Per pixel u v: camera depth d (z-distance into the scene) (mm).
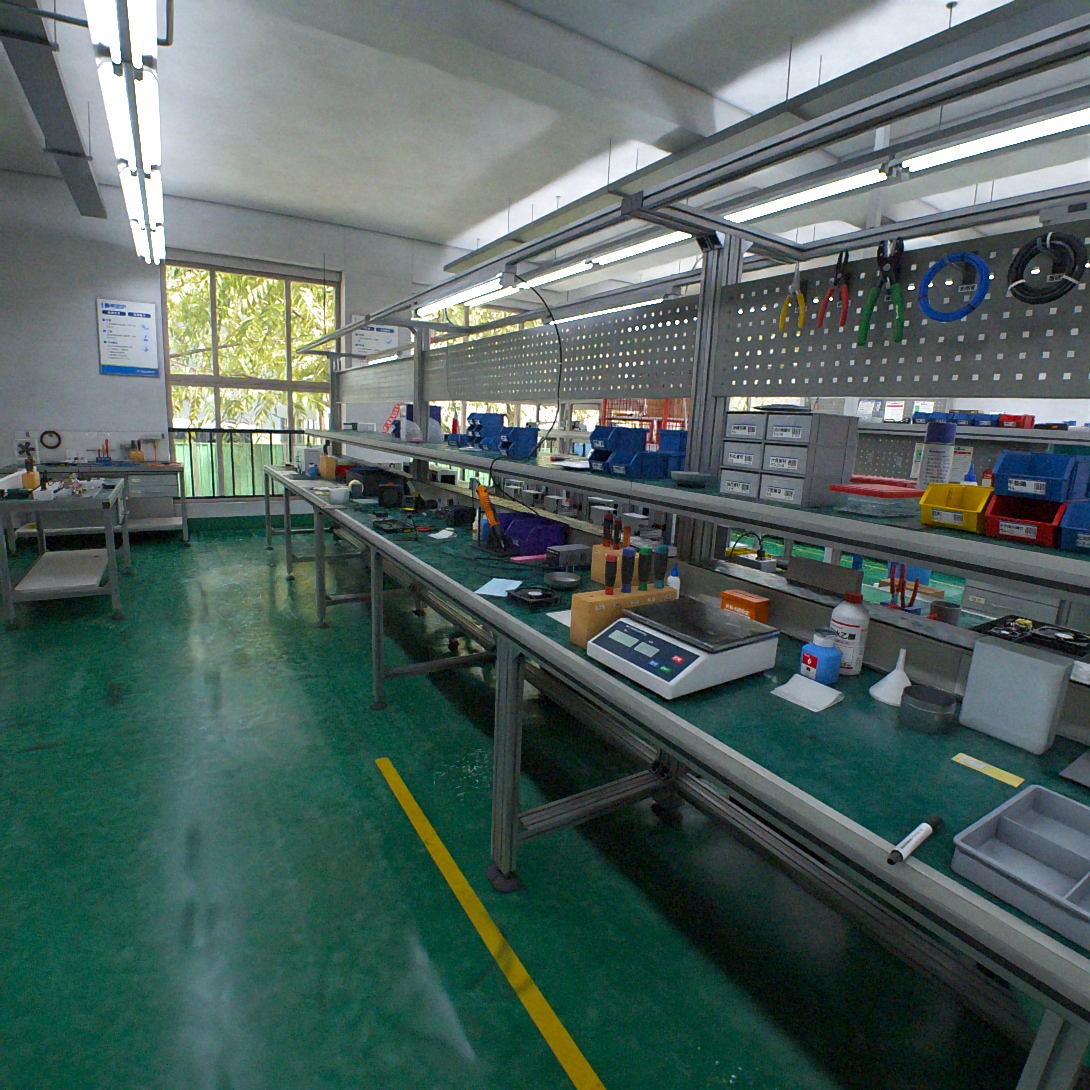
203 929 1460
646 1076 1169
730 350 1629
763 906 1634
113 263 5338
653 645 1190
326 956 1413
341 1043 1204
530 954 1454
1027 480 916
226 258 5934
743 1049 1229
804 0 2595
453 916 1560
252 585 4462
